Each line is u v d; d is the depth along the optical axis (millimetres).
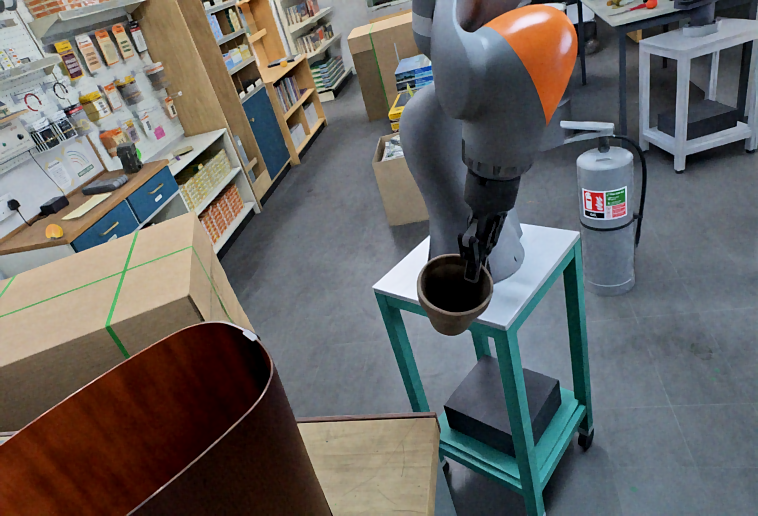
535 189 3187
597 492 1515
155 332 1460
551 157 3510
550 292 2330
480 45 596
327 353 2386
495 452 1466
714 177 2767
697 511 1404
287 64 4905
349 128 5377
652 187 2847
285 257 3307
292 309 2775
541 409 1435
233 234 3722
